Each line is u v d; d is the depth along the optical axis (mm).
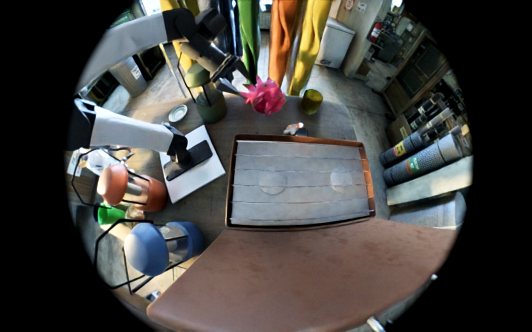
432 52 669
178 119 481
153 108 540
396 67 2997
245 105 545
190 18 138
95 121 98
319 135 504
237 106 542
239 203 353
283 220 321
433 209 566
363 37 1263
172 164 408
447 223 388
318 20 299
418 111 999
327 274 113
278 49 428
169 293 63
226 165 441
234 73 1826
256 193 366
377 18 886
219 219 373
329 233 262
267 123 512
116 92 1815
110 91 1872
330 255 160
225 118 515
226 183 418
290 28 355
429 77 857
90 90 1285
